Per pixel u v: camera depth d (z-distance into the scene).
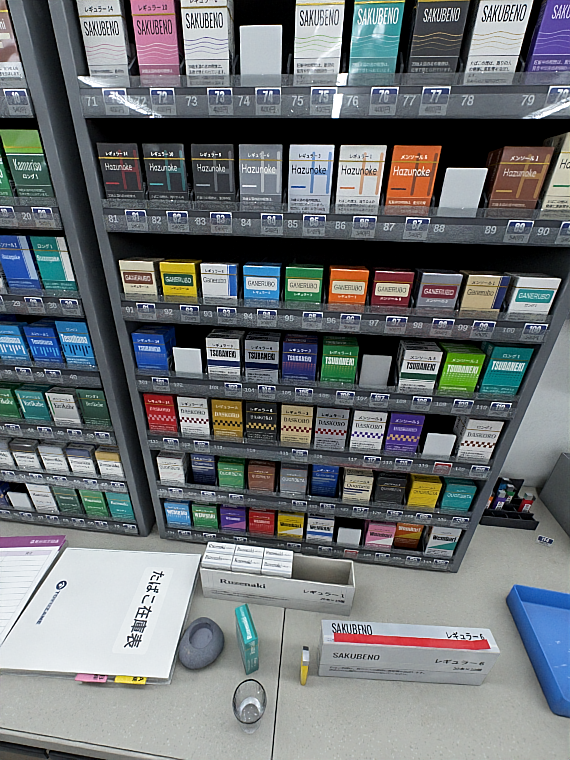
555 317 0.467
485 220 0.423
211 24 0.371
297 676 0.561
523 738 0.501
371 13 0.354
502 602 0.675
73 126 0.468
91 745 0.484
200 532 0.759
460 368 0.520
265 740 0.493
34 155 0.451
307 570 0.675
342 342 0.538
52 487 0.752
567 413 0.852
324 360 0.539
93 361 0.589
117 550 0.732
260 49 0.377
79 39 0.403
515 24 0.346
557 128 0.441
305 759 0.476
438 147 0.399
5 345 0.594
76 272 0.514
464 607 0.665
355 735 0.499
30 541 0.754
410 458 0.603
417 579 0.714
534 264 0.515
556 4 0.336
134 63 0.406
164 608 0.628
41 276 0.528
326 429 0.599
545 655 0.554
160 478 0.703
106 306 0.571
